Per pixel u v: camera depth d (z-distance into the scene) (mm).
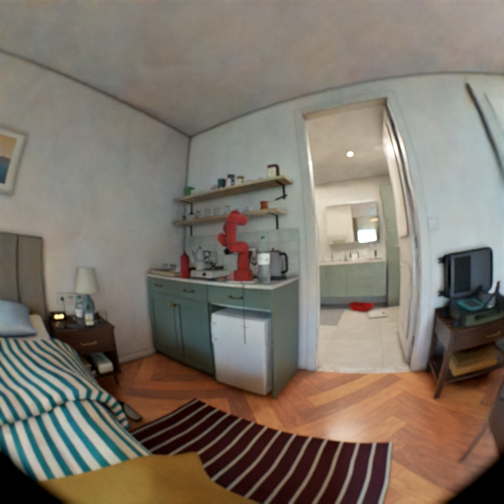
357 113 1947
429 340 1105
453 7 515
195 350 1534
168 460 204
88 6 642
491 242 956
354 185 3999
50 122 1133
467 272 987
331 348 1931
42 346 473
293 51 1387
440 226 1228
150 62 1371
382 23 953
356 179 3991
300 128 1918
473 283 943
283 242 1853
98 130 1575
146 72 1475
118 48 1126
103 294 1495
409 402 762
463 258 1024
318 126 2257
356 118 2039
